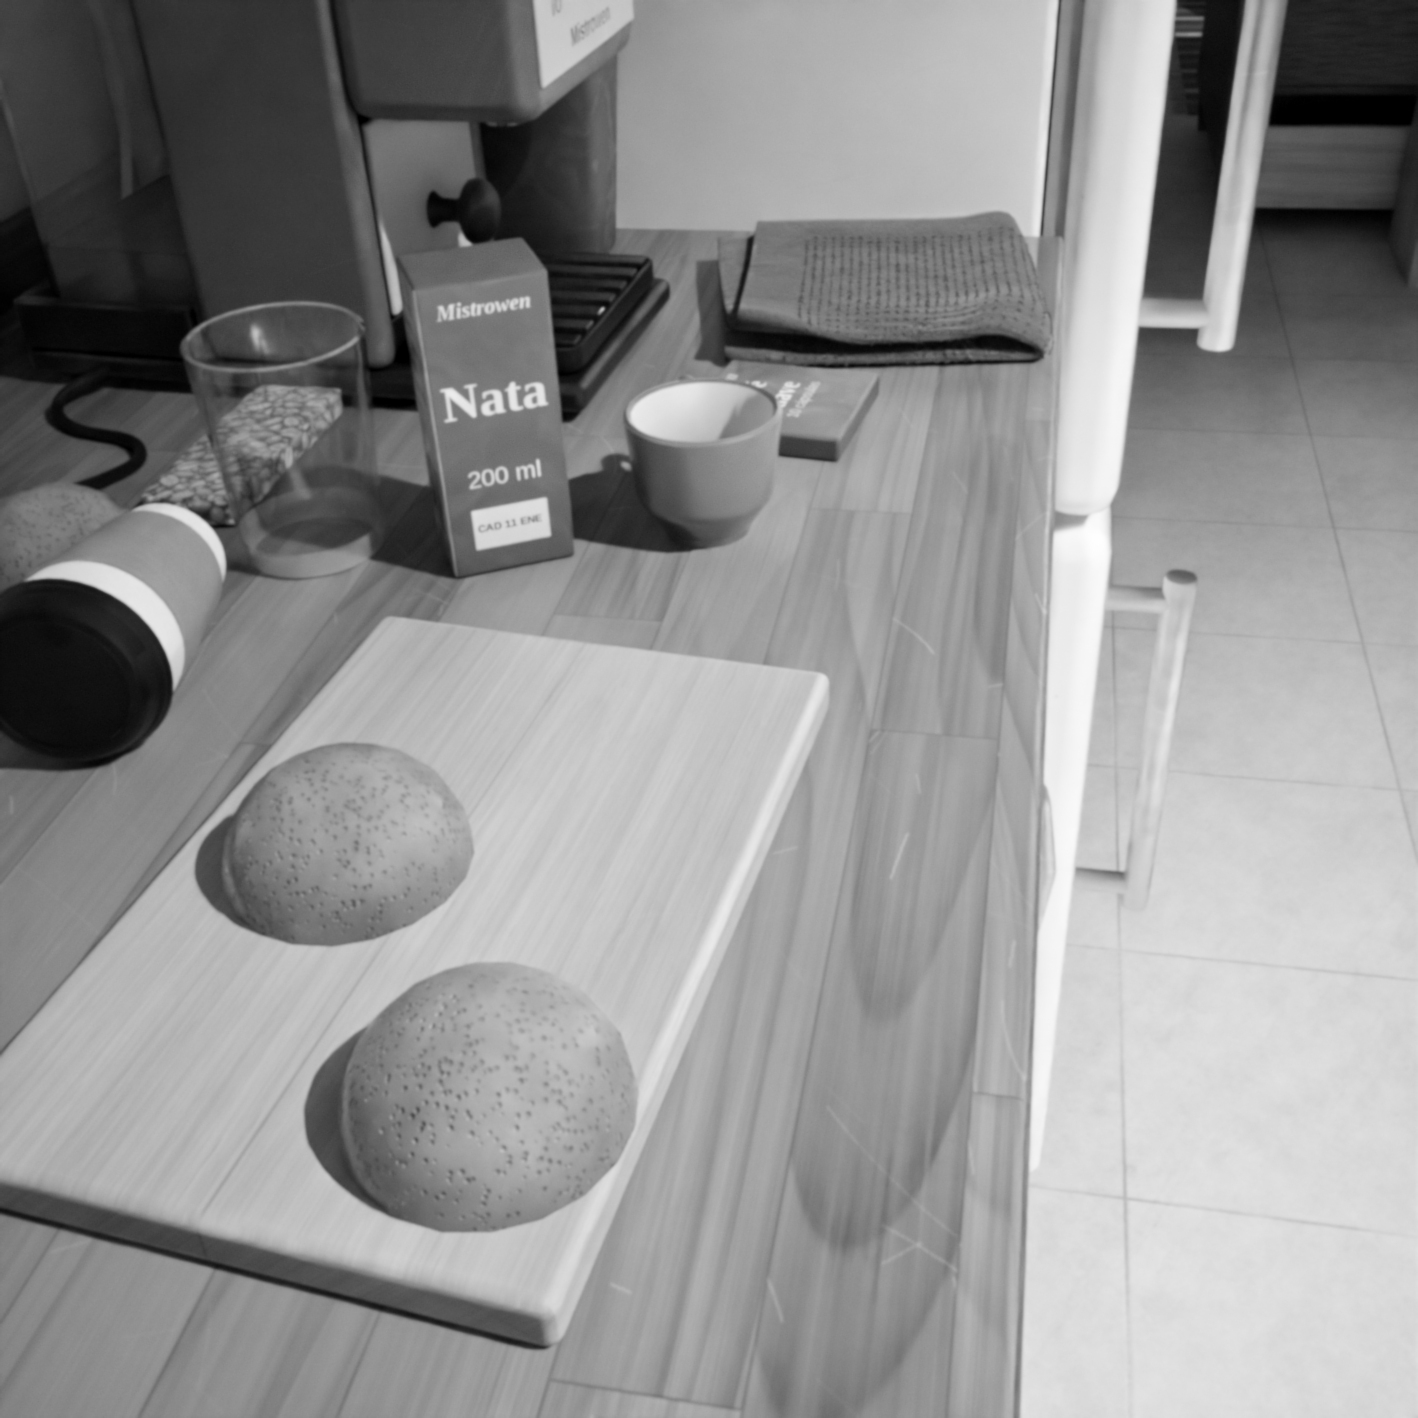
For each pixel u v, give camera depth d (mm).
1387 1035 1620
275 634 618
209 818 500
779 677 549
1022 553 643
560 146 871
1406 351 2997
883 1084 420
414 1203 367
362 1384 356
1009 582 625
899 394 774
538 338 602
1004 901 475
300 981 438
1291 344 3049
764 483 642
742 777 504
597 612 621
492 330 595
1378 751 2004
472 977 390
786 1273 374
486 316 591
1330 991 1673
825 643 595
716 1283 373
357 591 642
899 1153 401
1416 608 2270
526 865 474
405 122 759
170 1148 392
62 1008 434
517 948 445
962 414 753
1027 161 937
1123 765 2003
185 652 561
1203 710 2092
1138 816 1230
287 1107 401
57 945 478
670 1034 417
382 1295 367
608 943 445
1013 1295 368
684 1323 365
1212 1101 1561
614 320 797
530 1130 365
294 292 760
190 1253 382
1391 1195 1463
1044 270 902
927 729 548
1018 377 784
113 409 801
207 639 617
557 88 703
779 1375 353
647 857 474
